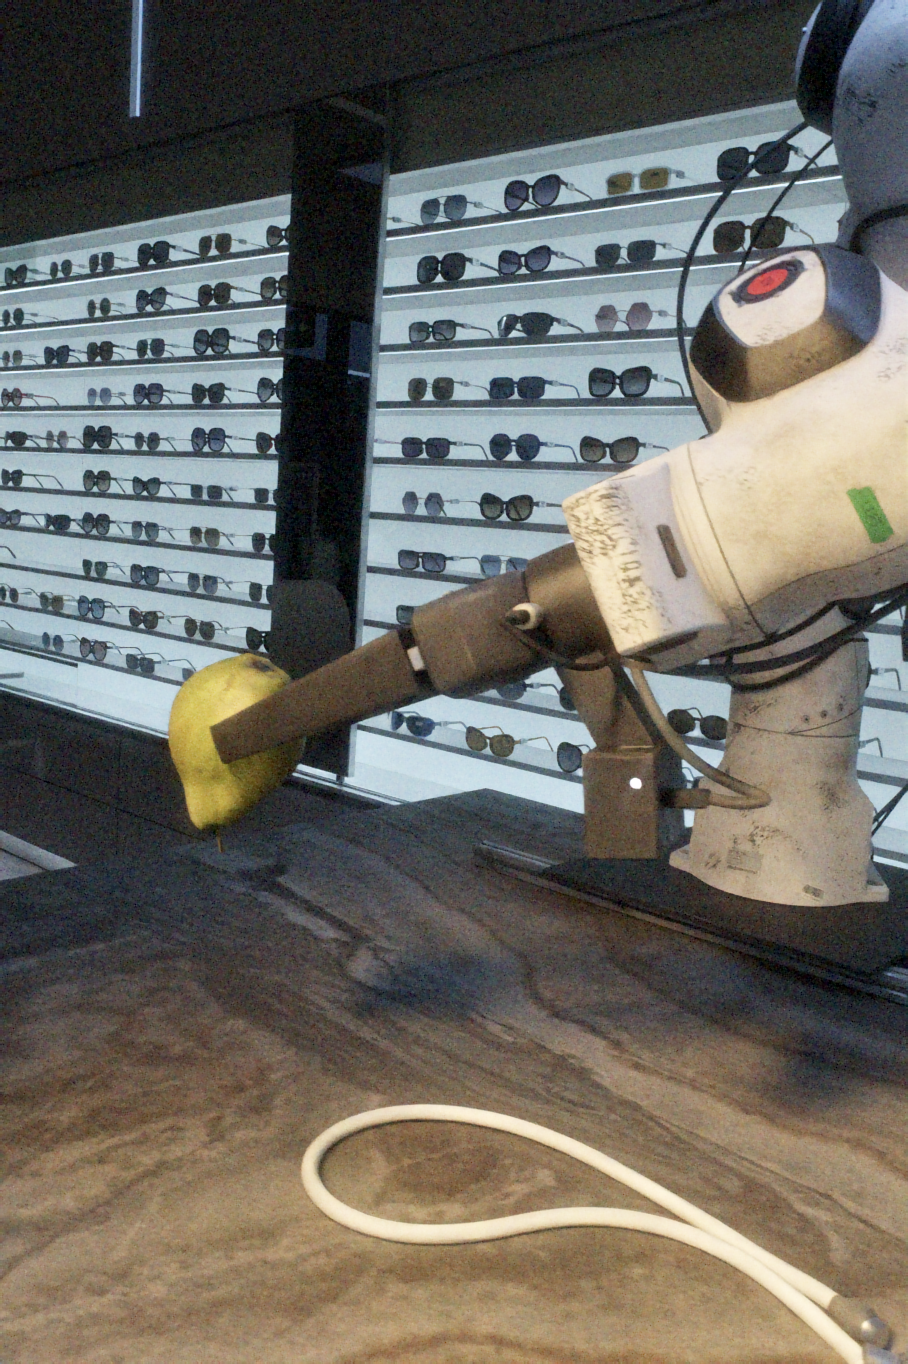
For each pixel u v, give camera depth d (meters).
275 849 1.123
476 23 2.304
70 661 3.877
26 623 3.967
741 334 0.496
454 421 2.672
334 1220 0.545
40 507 3.862
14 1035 0.706
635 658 0.523
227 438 2.977
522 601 0.507
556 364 2.478
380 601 2.863
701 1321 0.493
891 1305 0.512
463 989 0.822
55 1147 0.589
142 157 3.077
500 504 2.400
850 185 0.654
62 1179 0.563
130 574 3.283
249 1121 0.627
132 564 3.273
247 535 3.068
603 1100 0.677
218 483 3.245
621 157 2.338
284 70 2.670
